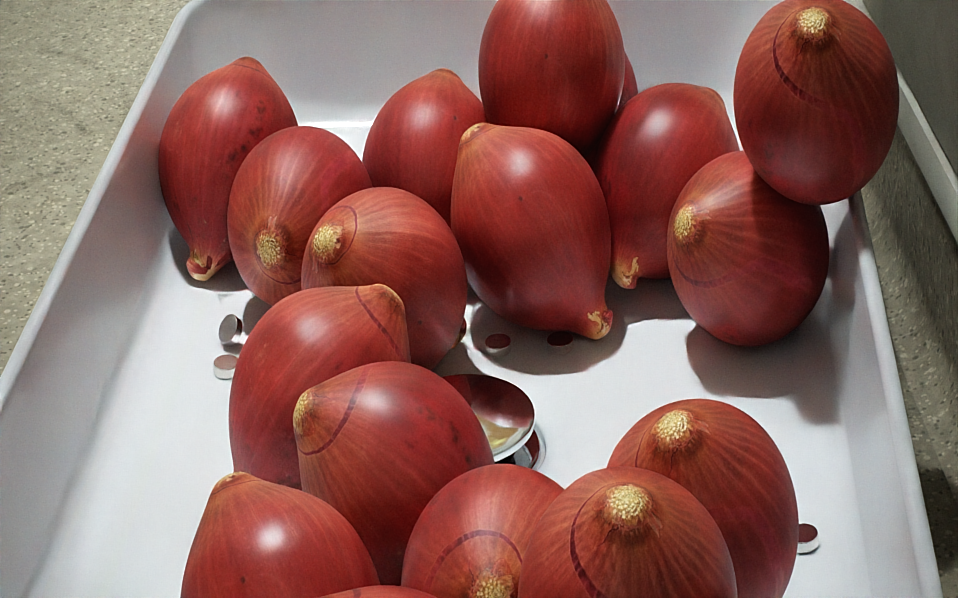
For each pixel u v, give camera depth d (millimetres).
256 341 781
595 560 589
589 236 879
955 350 915
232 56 1080
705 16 1067
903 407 701
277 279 892
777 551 661
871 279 775
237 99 948
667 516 593
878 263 1030
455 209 894
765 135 802
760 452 663
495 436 818
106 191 886
